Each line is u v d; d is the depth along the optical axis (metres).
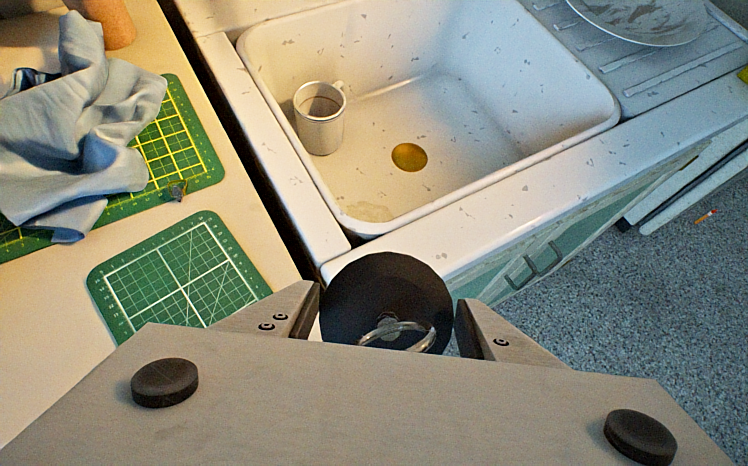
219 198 0.437
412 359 0.051
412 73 0.789
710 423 1.234
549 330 1.315
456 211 0.460
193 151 0.457
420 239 0.439
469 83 0.802
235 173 0.453
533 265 0.715
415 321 0.119
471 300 0.128
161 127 0.467
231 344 0.050
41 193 0.369
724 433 1.225
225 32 0.557
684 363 1.310
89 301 0.376
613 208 0.873
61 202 0.375
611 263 1.449
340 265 0.417
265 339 0.052
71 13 0.404
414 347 0.103
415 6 0.670
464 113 0.775
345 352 0.051
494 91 0.754
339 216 0.444
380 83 0.766
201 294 0.387
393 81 0.779
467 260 0.437
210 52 0.531
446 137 0.744
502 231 0.454
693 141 0.552
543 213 0.471
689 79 0.613
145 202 0.423
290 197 0.447
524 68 0.679
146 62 0.512
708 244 1.528
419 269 0.129
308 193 0.451
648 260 1.470
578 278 1.409
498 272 0.777
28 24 0.521
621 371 1.278
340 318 0.129
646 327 1.353
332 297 0.129
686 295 1.422
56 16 0.532
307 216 0.438
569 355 1.284
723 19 0.682
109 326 0.366
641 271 1.447
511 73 0.706
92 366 0.352
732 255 1.516
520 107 0.717
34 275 0.382
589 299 1.378
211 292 0.388
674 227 1.547
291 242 0.522
